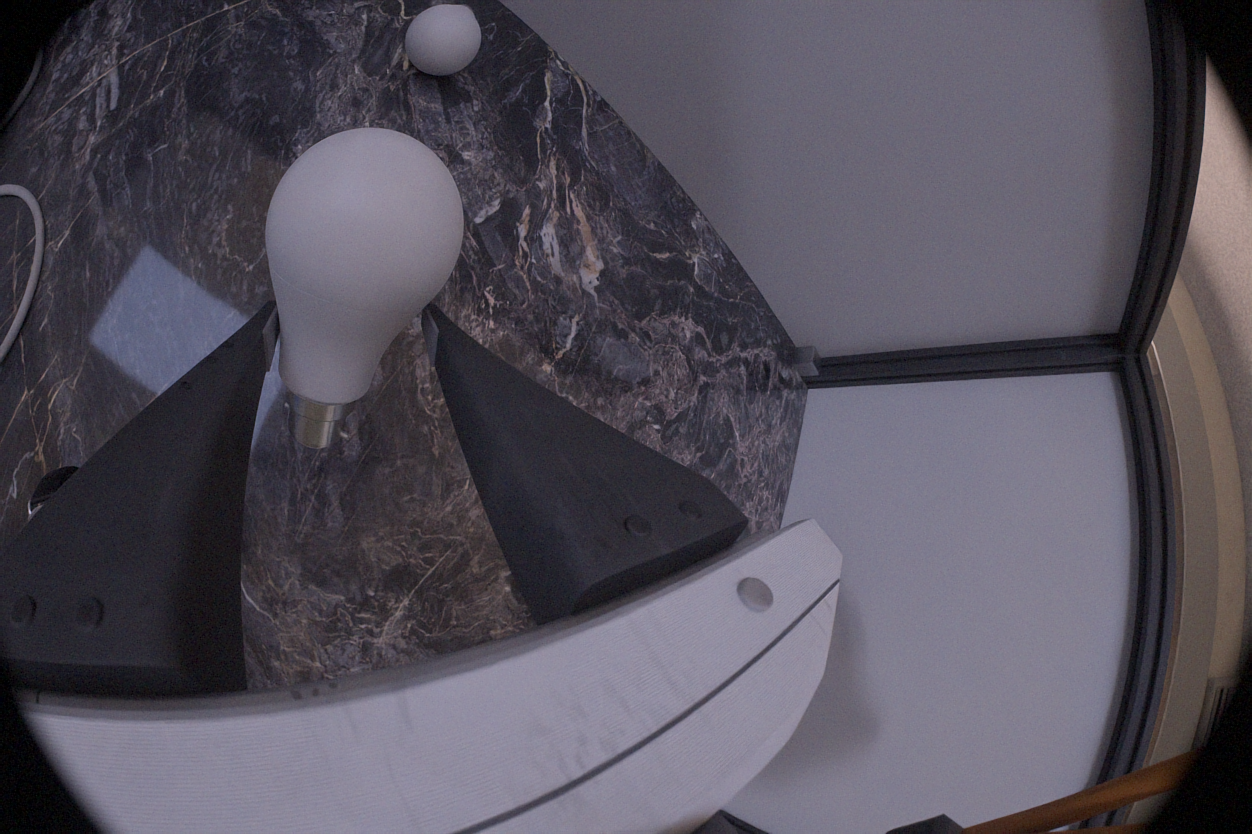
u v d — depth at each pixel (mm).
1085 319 296
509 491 68
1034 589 282
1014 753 192
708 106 334
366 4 183
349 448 207
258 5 122
